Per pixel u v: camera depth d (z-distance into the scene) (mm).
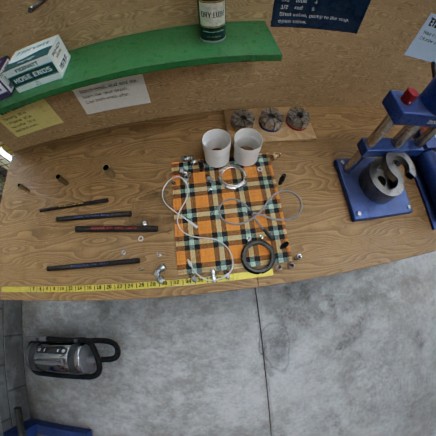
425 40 531
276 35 593
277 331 1406
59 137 906
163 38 529
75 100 740
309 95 843
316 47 629
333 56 659
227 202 774
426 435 1015
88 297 695
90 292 700
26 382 1308
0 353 1168
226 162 808
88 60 520
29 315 1481
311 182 789
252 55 489
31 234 774
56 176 778
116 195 805
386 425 1105
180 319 1460
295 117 816
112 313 1483
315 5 490
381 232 719
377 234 717
